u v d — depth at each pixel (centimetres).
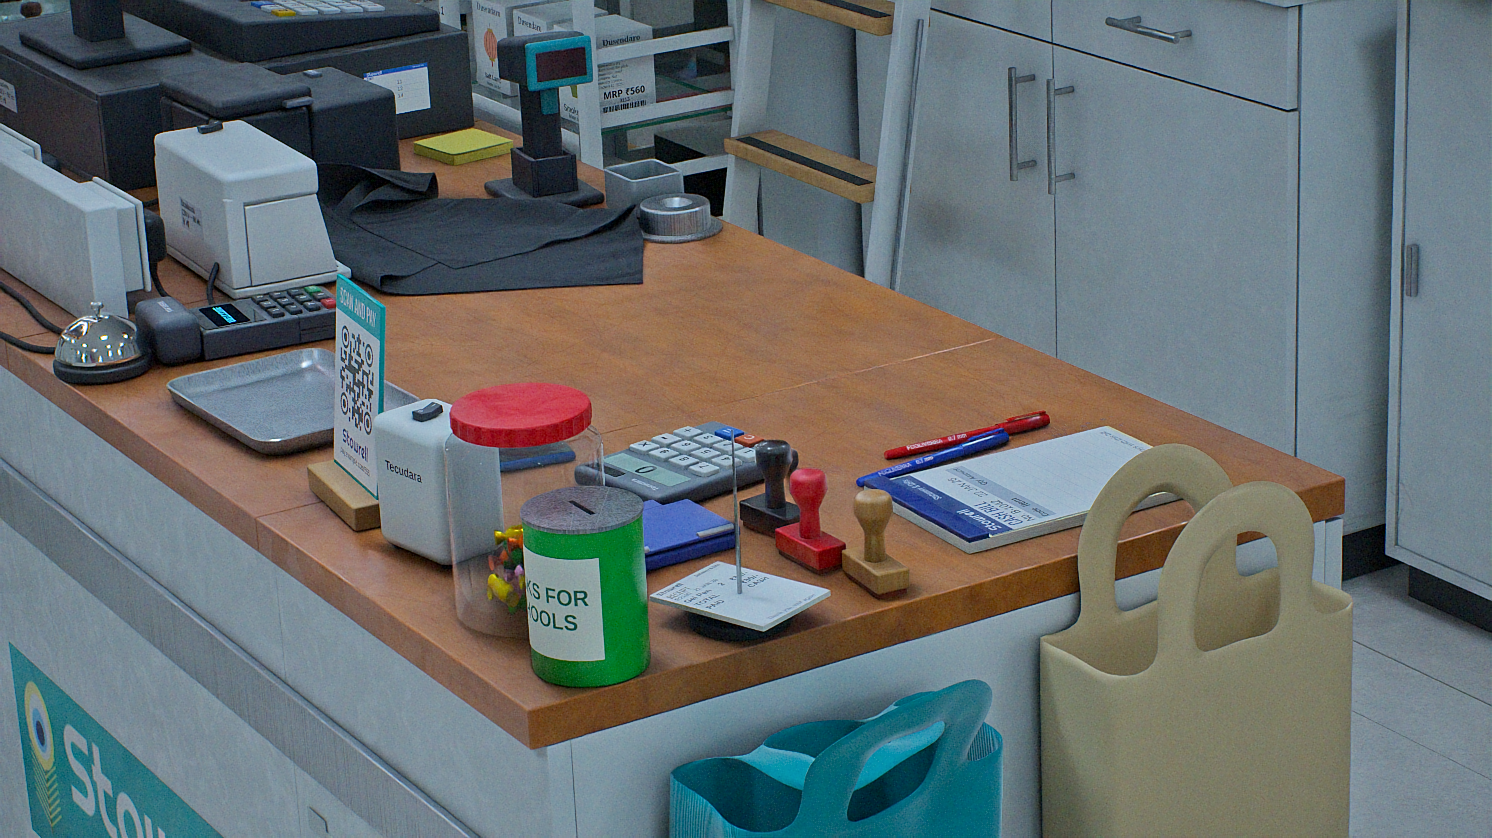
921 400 274.2
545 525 219.7
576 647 221.6
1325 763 246.3
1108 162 475.6
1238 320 457.7
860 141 530.9
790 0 496.3
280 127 331.4
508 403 231.3
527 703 220.7
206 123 330.3
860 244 540.2
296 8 357.6
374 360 249.8
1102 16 469.5
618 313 299.8
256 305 297.6
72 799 315.6
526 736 220.8
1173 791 239.1
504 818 229.7
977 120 501.5
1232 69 447.4
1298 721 243.9
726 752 229.3
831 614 232.7
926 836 225.5
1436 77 429.6
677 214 320.1
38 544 305.5
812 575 239.5
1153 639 246.6
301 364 287.7
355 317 252.9
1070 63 478.4
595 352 289.6
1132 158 470.5
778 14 520.4
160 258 306.5
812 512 240.2
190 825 287.4
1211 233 458.7
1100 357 487.2
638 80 515.3
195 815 285.7
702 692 226.8
